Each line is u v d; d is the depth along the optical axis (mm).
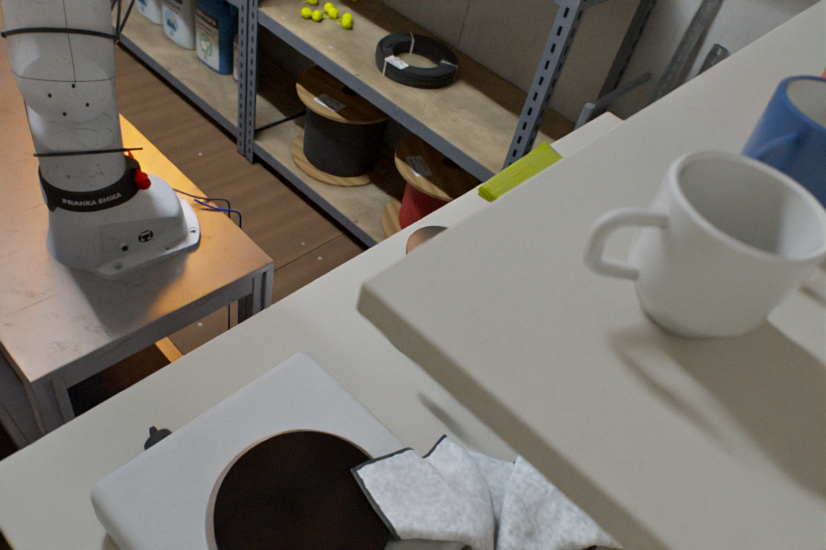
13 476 625
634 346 261
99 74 765
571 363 249
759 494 226
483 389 235
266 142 2335
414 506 597
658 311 260
